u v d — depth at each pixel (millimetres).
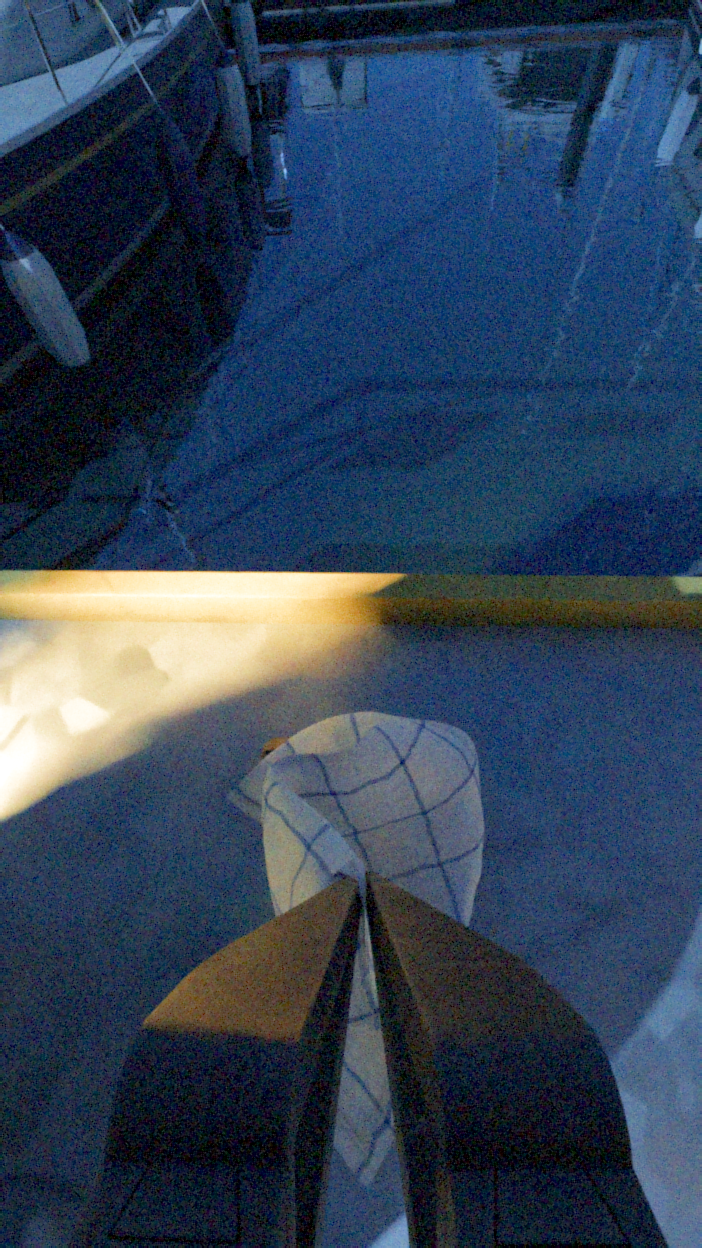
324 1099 81
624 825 208
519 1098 52
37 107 2445
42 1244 154
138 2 3210
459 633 252
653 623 246
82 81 2657
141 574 241
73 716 237
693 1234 152
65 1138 166
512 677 241
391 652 248
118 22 3236
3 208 2267
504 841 207
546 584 232
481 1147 50
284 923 90
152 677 245
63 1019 182
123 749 229
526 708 233
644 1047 174
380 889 111
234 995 65
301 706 236
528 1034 57
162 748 228
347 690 239
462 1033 57
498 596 230
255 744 228
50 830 213
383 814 178
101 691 242
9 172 2215
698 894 196
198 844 209
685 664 241
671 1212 154
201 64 3688
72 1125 168
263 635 254
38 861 207
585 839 206
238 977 70
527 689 237
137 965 189
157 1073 54
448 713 233
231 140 4010
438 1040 56
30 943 193
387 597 231
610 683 238
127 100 2764
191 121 3712
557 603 231
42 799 219
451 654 247
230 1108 52
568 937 190
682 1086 169
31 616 258
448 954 77
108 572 242
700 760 220
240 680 243
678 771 218
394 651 248
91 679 245
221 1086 53
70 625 260
